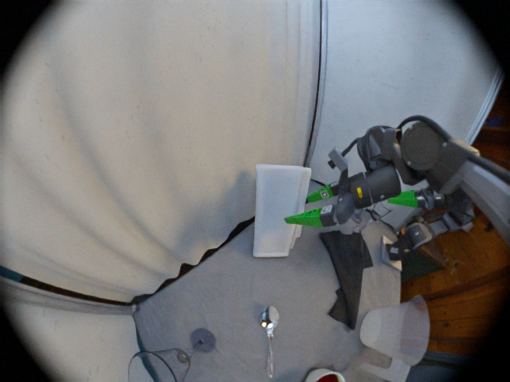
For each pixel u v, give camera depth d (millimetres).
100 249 59
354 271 202
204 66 87
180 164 136
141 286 126
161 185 134
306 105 307
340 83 244
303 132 379
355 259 234
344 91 256
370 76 140
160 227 144
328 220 145
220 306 175
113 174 63
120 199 80
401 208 240
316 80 286
